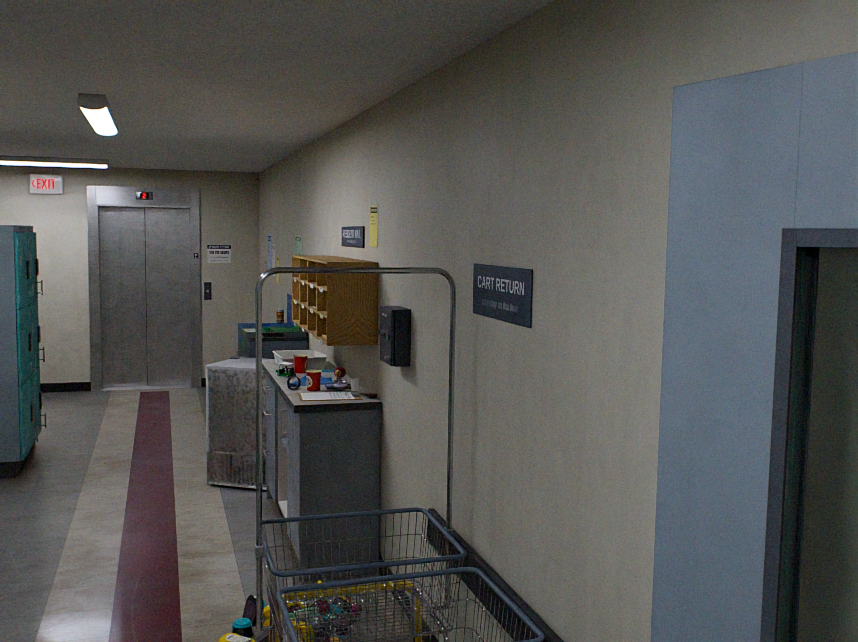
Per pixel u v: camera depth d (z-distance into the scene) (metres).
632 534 2.114
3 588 4.334
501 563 2.941
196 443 7.346
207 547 4.938
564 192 2.446
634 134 2.081
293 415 4.602
